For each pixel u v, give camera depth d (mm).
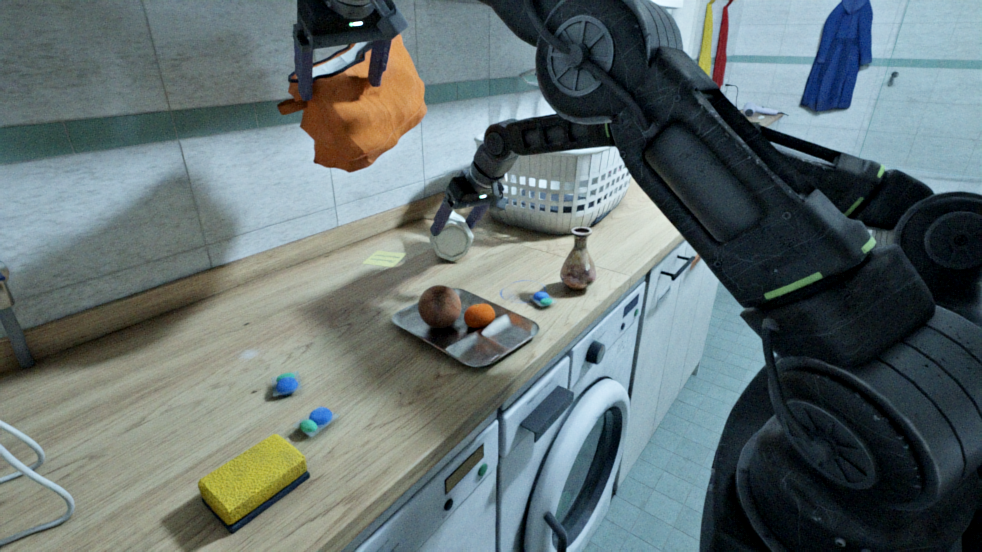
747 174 314
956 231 541
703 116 323
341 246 1191
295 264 1103
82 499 543
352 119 743
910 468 277
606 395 1073
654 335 1400
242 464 542
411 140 1306
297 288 999
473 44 1400
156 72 815
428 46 1269
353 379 734
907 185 567
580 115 372
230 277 990
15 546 493
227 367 760
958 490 338
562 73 364
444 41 1309
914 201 566
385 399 694
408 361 775
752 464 427
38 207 740
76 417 659
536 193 1213
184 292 926
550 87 378
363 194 1225
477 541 833
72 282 798
